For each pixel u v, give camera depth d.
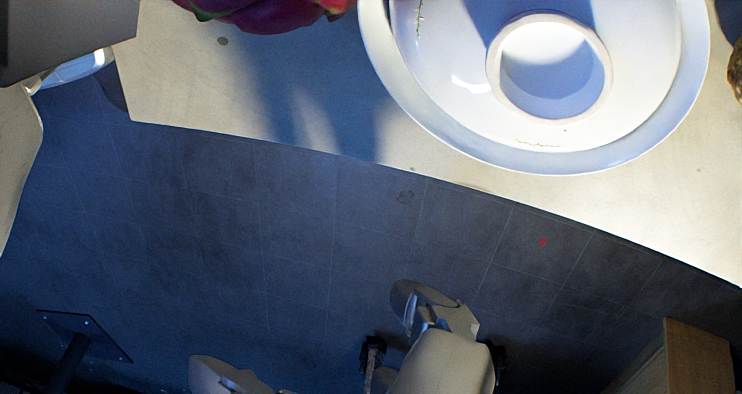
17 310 2.988
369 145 0.276
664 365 1.213
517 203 1.203
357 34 0.221
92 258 2.163
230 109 0.287
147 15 0.246
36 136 0.280
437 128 0.167
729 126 0.166
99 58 0.325
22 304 2.878
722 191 0.194
